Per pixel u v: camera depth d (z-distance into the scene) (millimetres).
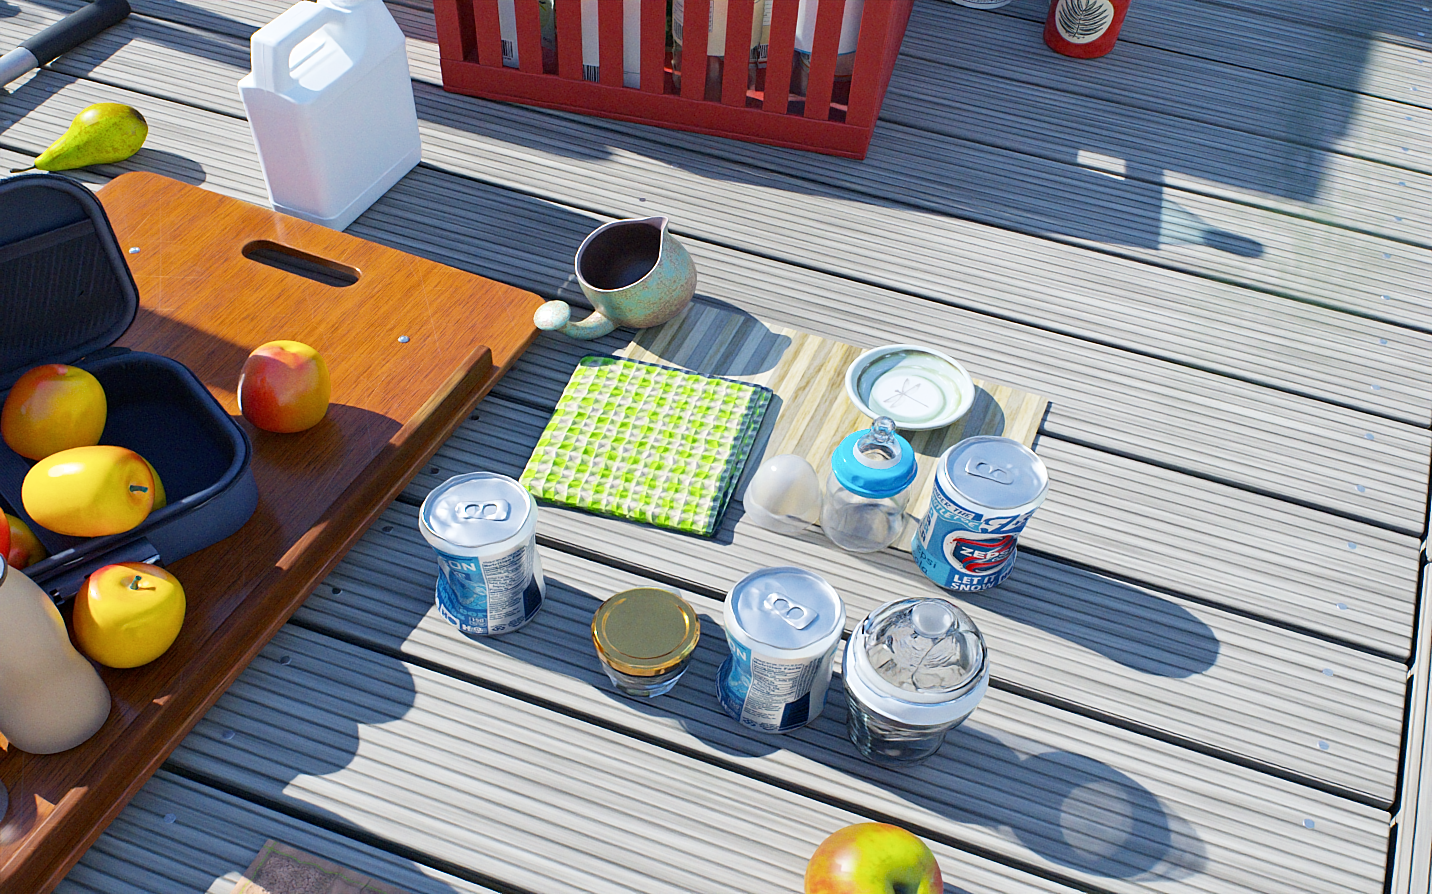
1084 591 969
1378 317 1186
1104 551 994
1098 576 978
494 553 839
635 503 987
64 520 815
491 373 1038
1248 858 839
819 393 1084
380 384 1025
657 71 1269
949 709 782
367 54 1115
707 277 1176
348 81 1103
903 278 1188
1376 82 1435
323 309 1076
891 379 1086
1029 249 1223
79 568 849
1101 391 1104
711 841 828
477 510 855
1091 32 1405
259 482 955
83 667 795
